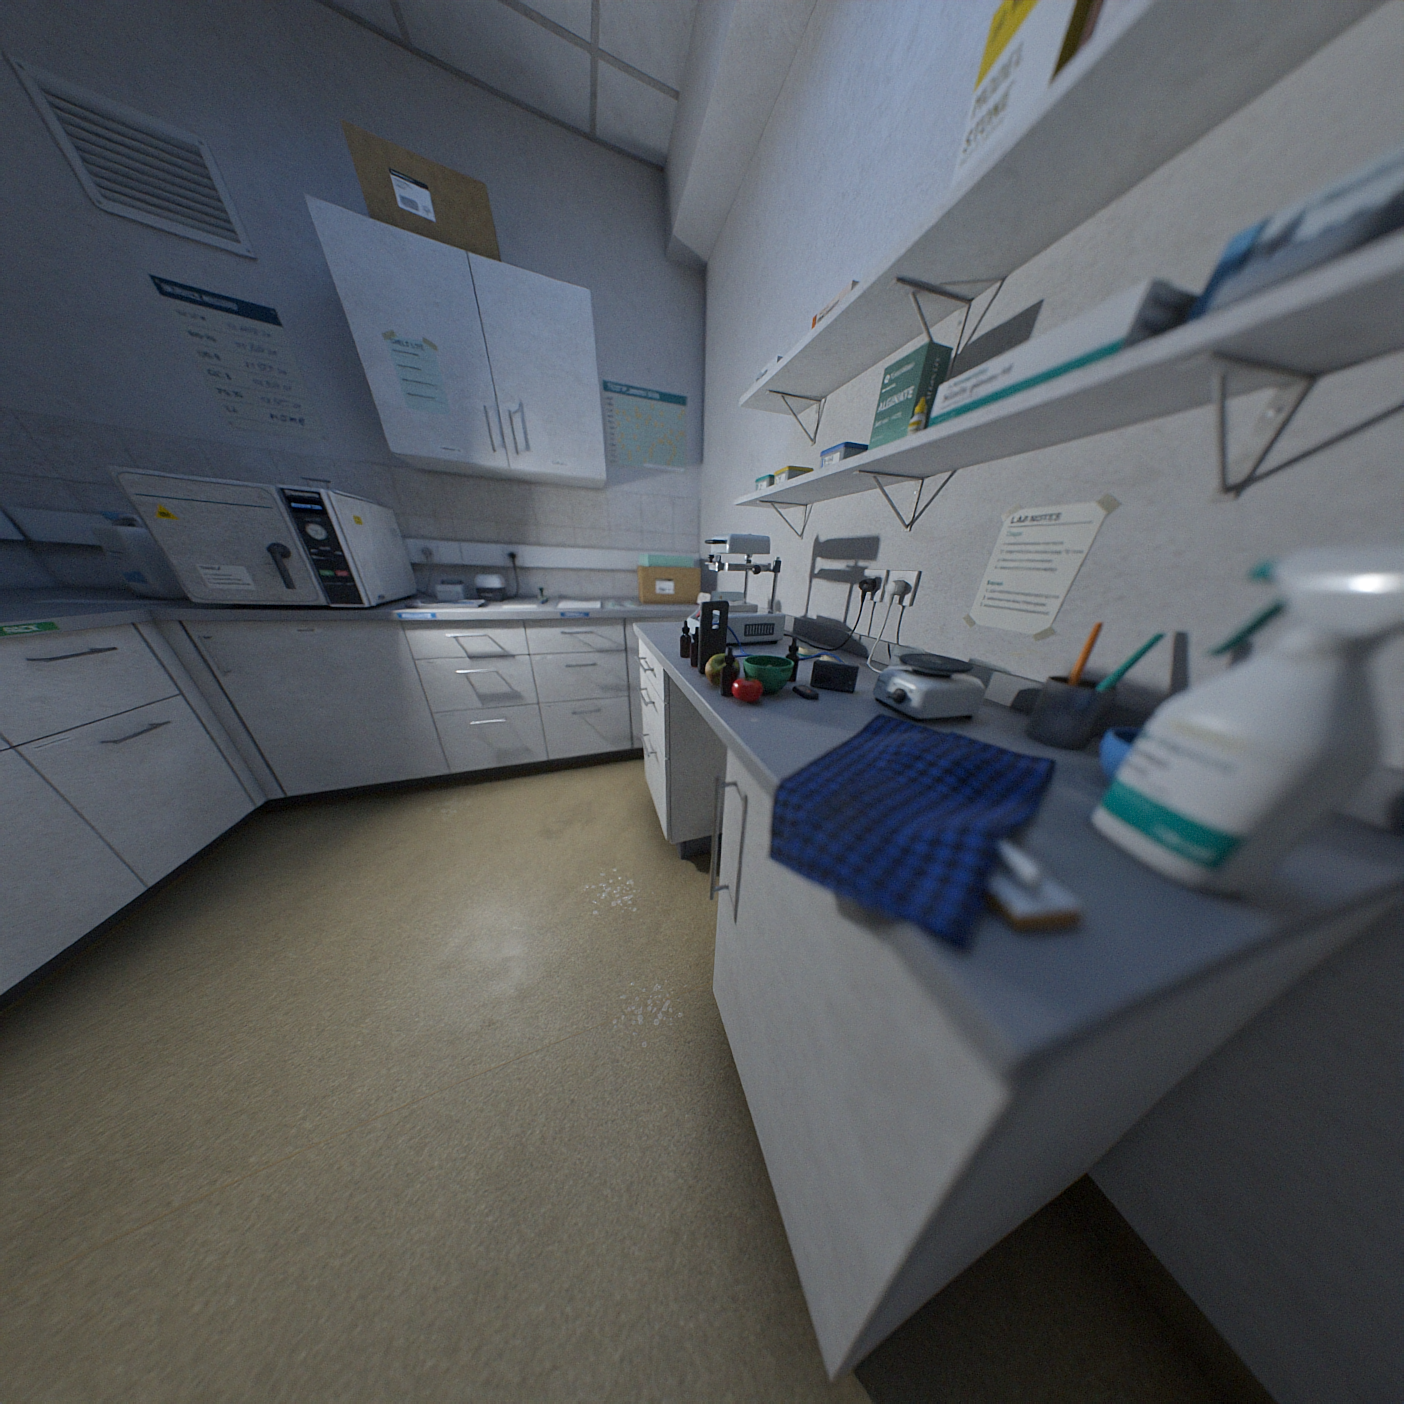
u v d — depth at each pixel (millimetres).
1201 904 307
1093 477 586
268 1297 658
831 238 1048
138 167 1340
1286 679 279
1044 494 643
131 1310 661
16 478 1496
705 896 1324
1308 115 441
